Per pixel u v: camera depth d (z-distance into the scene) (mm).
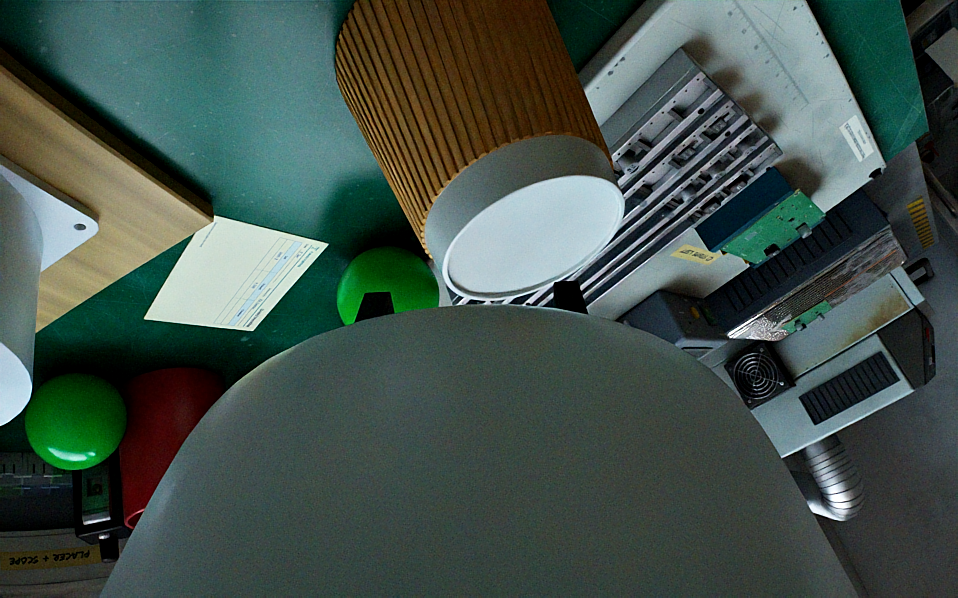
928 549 1561
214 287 311
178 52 188
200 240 274
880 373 849
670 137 295
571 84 186
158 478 321
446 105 172
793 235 490
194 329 339
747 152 329
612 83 272
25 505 454
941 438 1583
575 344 50
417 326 53
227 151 236
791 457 1882
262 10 189
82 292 254
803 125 379
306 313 374
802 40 295
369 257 312
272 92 220
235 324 351
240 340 371
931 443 1603
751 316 701
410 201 185
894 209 821
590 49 265
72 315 281
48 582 410
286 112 231
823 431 906
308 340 57
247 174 251
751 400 976
